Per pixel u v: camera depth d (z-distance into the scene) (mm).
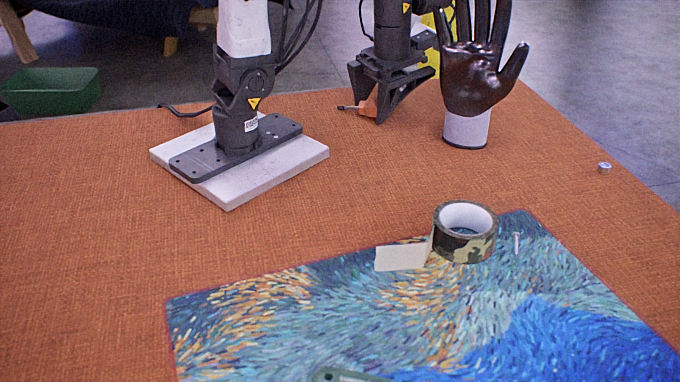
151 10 2957
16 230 708
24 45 3392
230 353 548
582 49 3555
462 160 838
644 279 633
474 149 861
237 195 738
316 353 548
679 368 530
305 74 3252
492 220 655
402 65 873
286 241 689
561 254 663
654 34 3775
